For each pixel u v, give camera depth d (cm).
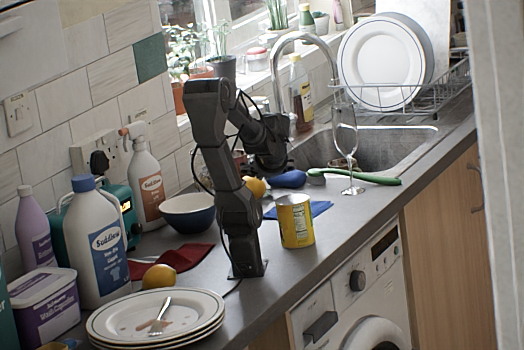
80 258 281.8
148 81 344.6
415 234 346.5
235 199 287.3
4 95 248.7
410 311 348.4
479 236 387.4
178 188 357.3
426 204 352.5
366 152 392.6
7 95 249.5
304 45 431.8
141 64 341.7
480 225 387.9
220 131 278.3
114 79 331.8
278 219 304.9
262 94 395.3
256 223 290.5
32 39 255.5
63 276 277.2
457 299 373.1
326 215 322.5
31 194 304.5
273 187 349.4
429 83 384.0
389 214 324.3
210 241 316.9
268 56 413.5
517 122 130.6
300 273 289.2
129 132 323.7
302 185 347.4
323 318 301.4
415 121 390.8
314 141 391.6
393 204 326.2
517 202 133.3
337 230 311.5
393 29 389.5
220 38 390.7
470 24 130.4
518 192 132.9
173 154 355.0
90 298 284.1
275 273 291.4
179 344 256.2
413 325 349.3
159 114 349.2
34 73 256.3
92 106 324.1
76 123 318.7
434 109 388.6
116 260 286.4
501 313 138.8
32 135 304.5
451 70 397.5
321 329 297.5
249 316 270.9
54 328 272.2
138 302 276.6
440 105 402.5
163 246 318.3
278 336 289.8
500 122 131.5
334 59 372.2
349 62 397.8
